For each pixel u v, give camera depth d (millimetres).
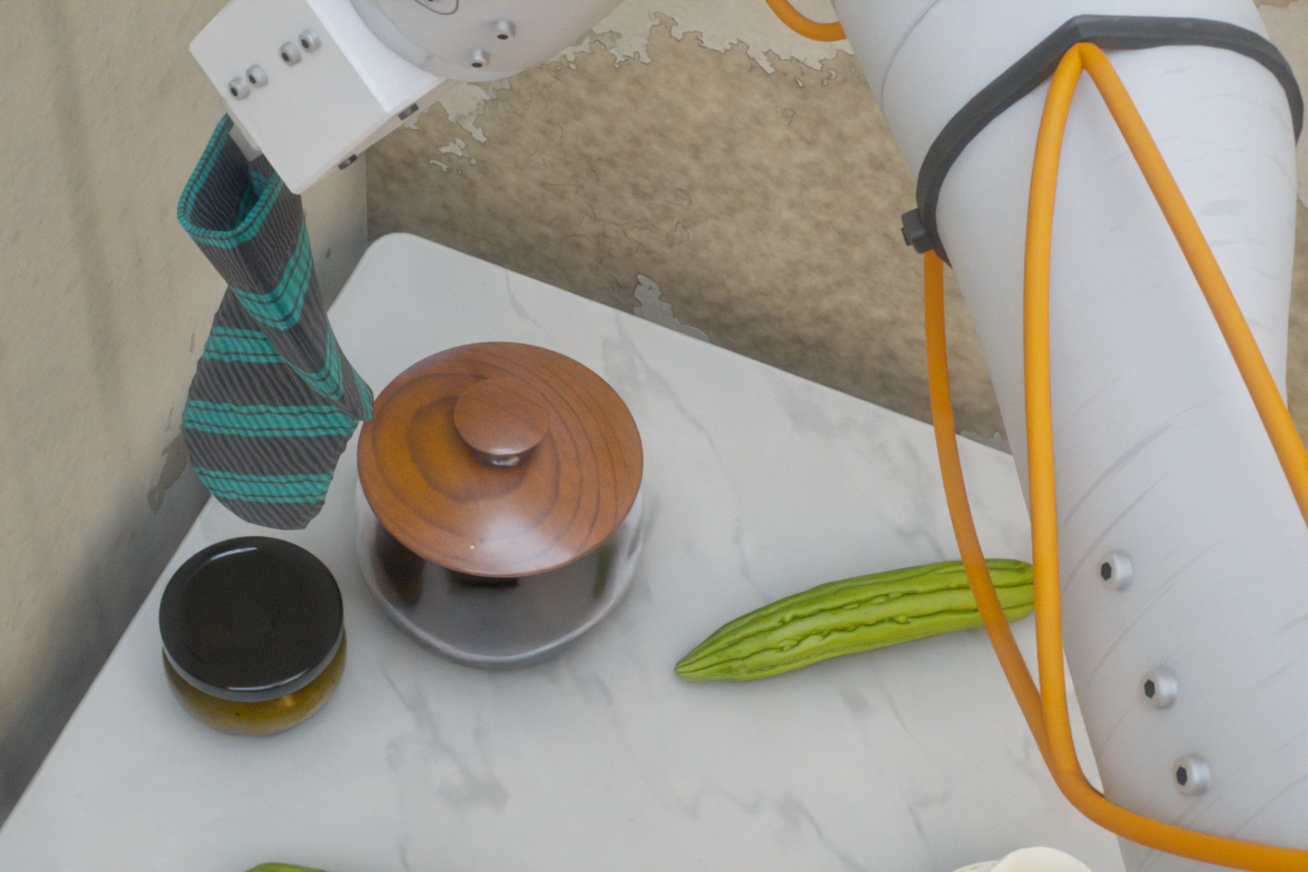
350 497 1295
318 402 923
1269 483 396
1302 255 1212
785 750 1227
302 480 970
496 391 1176
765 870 1190
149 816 1184
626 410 1214
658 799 1207
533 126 1358
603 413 1206
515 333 1363
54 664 1256
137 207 1154
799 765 1223
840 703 1245
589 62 1304
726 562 1288
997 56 452
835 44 1228
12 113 1003
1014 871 1120
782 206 1329
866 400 1422
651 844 1193
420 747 1215
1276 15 1112
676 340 1367
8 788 1256
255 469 980
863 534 1303
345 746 1212
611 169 1360
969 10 458
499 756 1215
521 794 1204
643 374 1353
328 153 706
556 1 641
